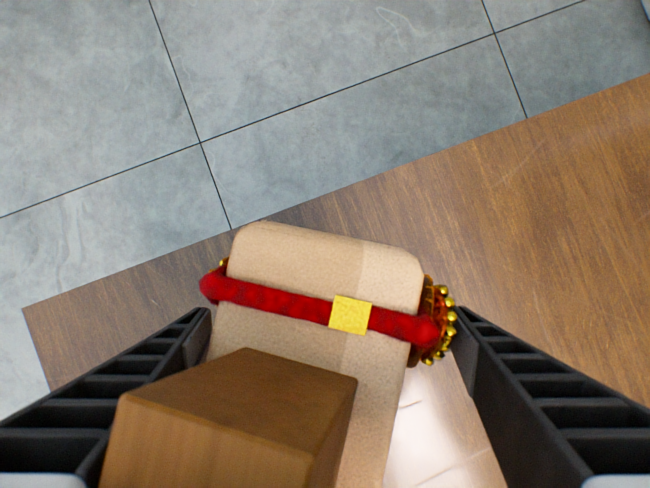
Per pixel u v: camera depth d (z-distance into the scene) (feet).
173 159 3.643
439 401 1.145
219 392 0.268
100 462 0.250
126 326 1.170
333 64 3.622
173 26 3.664
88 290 1.175
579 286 1.140
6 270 3.664
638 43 3.559
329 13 3.631
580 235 1.143
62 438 0.267
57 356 1.174
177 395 0.248
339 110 3.614
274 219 1.165
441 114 3.591
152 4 3.672
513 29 3.588
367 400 0.380
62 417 0.302
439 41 3.602
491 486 1.137
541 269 1.144
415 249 1.154
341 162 3.606
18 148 3.680
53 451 0.270
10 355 3.650
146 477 0.224
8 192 3.676
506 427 0.326
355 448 0.378
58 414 0.301
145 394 0.239
